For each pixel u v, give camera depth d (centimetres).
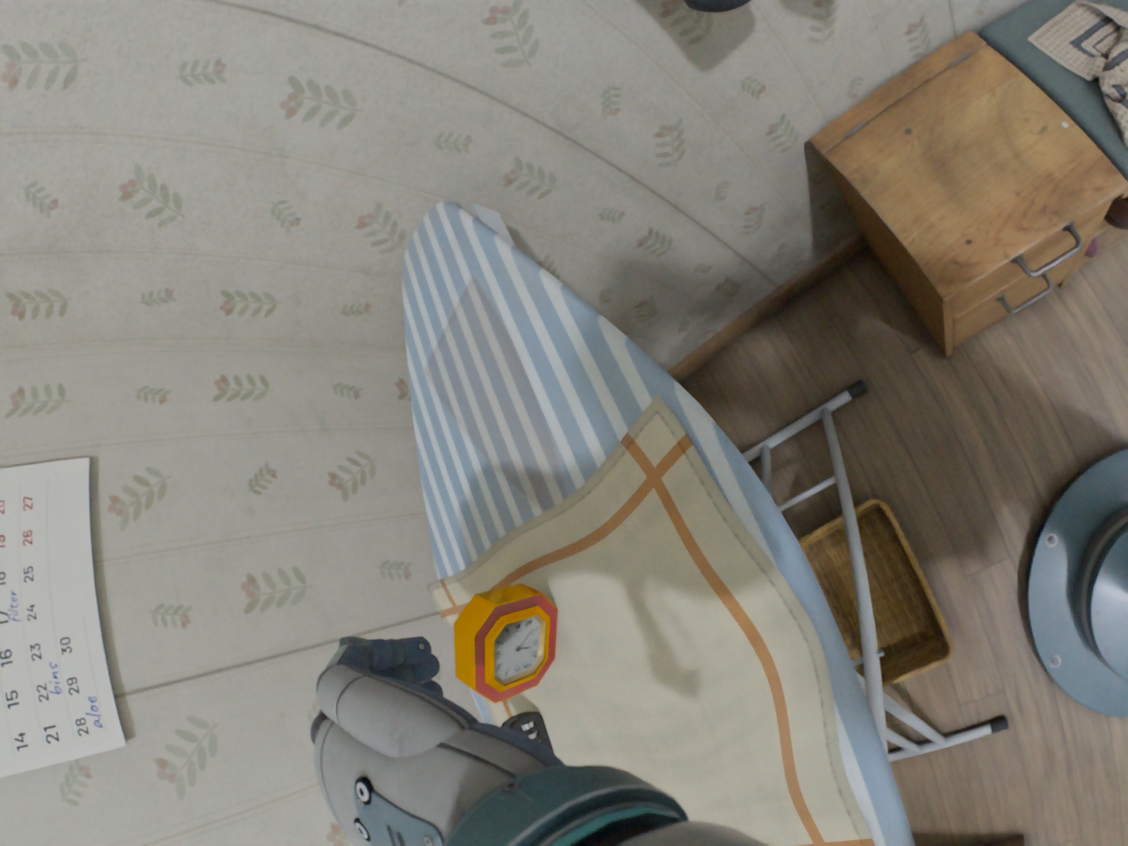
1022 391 71.1
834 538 101.5
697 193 60.0
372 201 41.5
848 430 96.6
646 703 31.2
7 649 20.3
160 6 11.5
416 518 59.5
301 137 30.2
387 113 32.4
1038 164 33.5
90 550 29.4
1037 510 72.4
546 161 46.3
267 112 25.9
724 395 114.5
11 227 16.3
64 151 15.5
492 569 40.0
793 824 25.1
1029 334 67.9
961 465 81.9
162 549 35.8
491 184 46.6
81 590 27.7
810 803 24.2
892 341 86.9
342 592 48.8
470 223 37.1
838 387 96.5
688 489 27.2
